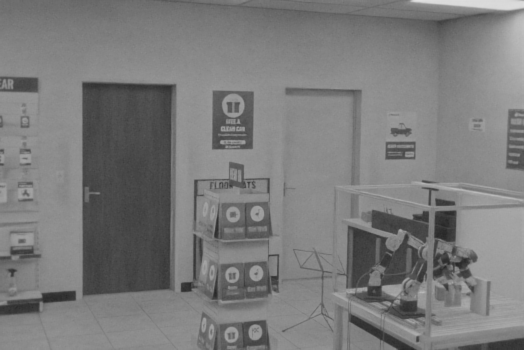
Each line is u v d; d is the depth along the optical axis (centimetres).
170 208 777.6
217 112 772.3
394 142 856.7
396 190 863.0
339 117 844.9
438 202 578.8
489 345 490.7
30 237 688.9
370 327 641.4
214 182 774.1
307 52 806.2
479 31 802.9
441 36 866.8
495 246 458.7
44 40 701.7
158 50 743.9
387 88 847.8
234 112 779.5
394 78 850.3
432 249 363.5
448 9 764.1
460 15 809.8
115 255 759.3
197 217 773.1
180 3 748.7
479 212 472.1
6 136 693.6
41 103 705.1
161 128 767.3
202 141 768.8
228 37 770.8
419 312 393.5
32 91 698.3
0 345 591.8
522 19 740.9
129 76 734.9
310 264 845.4
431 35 864.7
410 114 862.0
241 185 312.0
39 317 671.3
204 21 759.6
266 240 314.7
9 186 698.1
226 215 305.8
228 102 776.1
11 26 689.6
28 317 670.6
